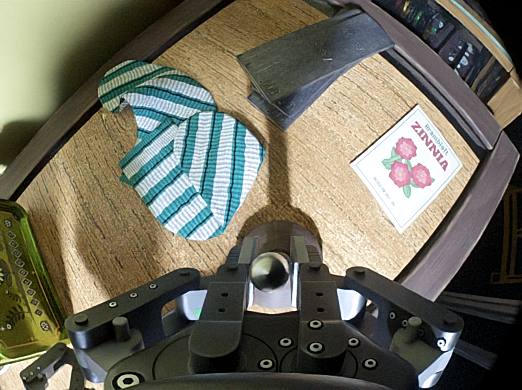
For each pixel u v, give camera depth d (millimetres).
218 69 331
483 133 226
